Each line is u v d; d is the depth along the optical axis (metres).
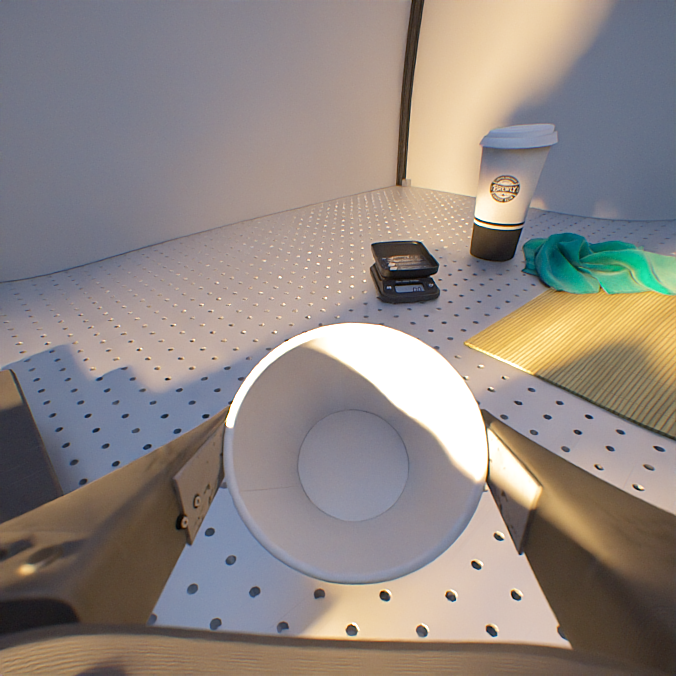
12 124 0.518
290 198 0.834
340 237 0.675
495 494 0.103
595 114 0.698
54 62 0.524
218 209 0.735
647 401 0.302
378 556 0.115
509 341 0.379
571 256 0.497
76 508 0.070
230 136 0.680
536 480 0.083
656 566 0.056
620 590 0.055
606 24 0.677
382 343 0.124
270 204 0.807
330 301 0.472
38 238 0.563
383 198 0.911
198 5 0.590
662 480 0.245
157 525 0.077
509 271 0.531
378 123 0.895
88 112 0.547
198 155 0.659
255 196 0.775
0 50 0.506
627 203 0.709
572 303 0.443
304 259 0.592
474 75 0.795
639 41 0.663
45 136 0.532
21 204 0.540
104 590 0.059
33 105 0.522
